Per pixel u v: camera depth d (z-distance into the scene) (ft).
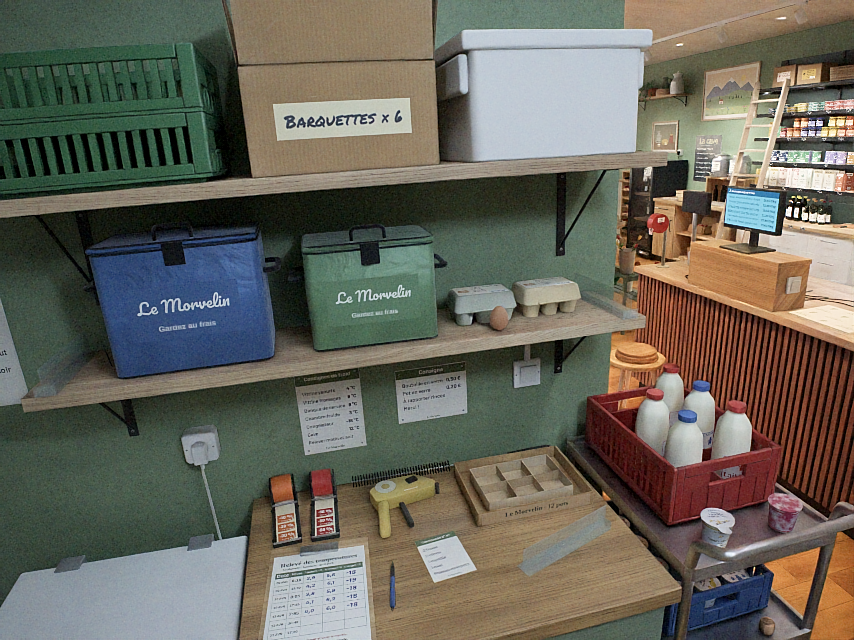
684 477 4.001
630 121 3.642
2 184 2.911
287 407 4.722
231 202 4.144
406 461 5.141
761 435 4.304
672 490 3.999
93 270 3.393
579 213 4.423
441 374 4.943
